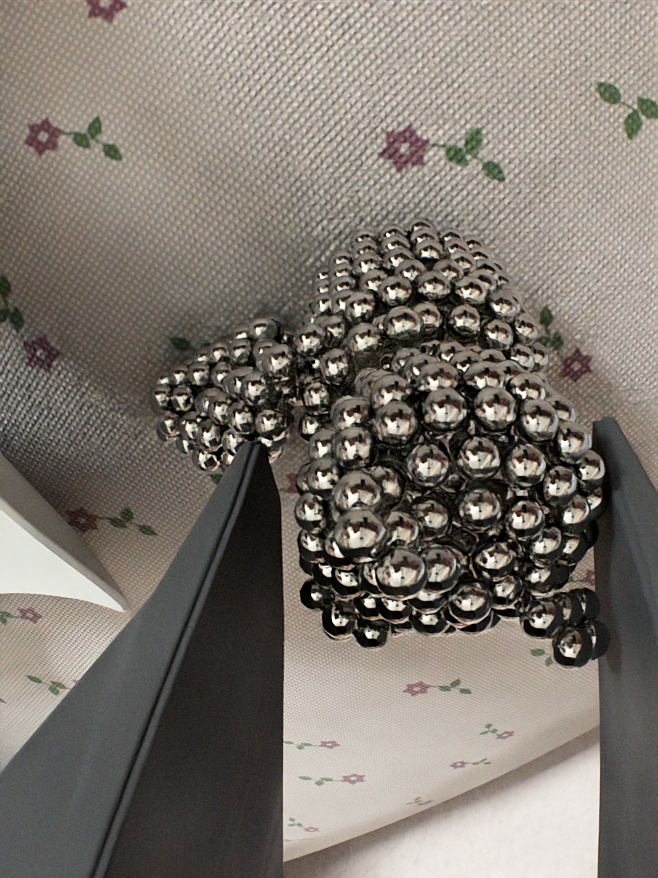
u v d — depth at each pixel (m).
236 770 0.081
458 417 0.069
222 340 0.120
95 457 0.148
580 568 0.175
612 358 0.134
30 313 0.127
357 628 0.086
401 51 0.098
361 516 0.061
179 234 0.118
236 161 0.110
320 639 0.189
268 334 0.117
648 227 0.117
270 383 0.094
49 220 0.116
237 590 0.085
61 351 0.132
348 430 0.072
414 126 0.106
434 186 0.113
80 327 0.129
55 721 0.065
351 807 0.266
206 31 0.096
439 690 0.205
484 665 0.198
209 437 0.102
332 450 0.078
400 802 0.262
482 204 0.115
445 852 0.329
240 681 0.084
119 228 0.117
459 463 0.068
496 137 0.108
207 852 0.071
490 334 0.090
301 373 0.124
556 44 0.096
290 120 0.106
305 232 0.118
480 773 0.257
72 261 0.121
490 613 0.079
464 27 0.095
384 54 0.099
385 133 0.107
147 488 0.154
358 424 0.075
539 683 0.206
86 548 0.115
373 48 0.098
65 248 0.119
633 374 0.136
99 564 0.115
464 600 0.069
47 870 0.051
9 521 0.139
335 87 0.102
